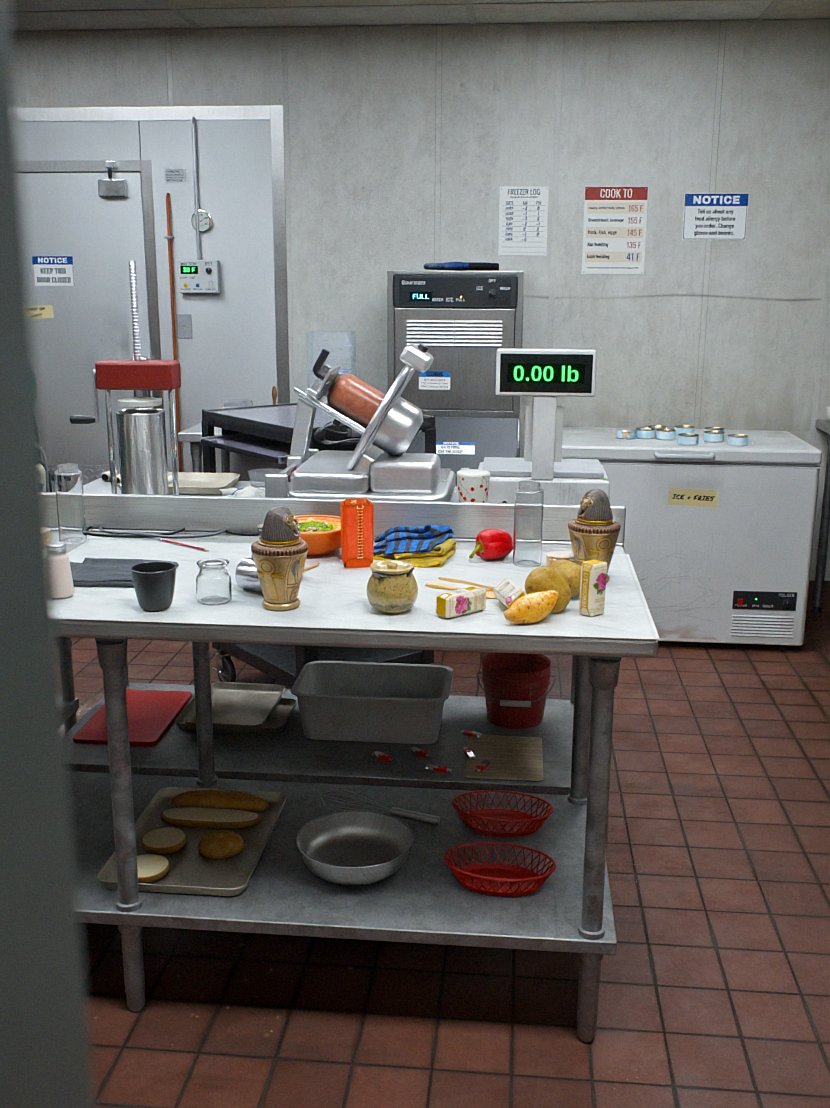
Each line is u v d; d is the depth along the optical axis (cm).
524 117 484.7
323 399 320.3
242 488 310.0
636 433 470.9
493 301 450.4
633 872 291.4
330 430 356.7
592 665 205.9
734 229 487.5
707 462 447.4
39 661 21.5
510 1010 236.1
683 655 459.6
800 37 466.6
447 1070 218.1
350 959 253.5
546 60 478.2
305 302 513.5
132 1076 216.0
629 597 223.2
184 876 240.8
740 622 460.8
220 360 523.9
